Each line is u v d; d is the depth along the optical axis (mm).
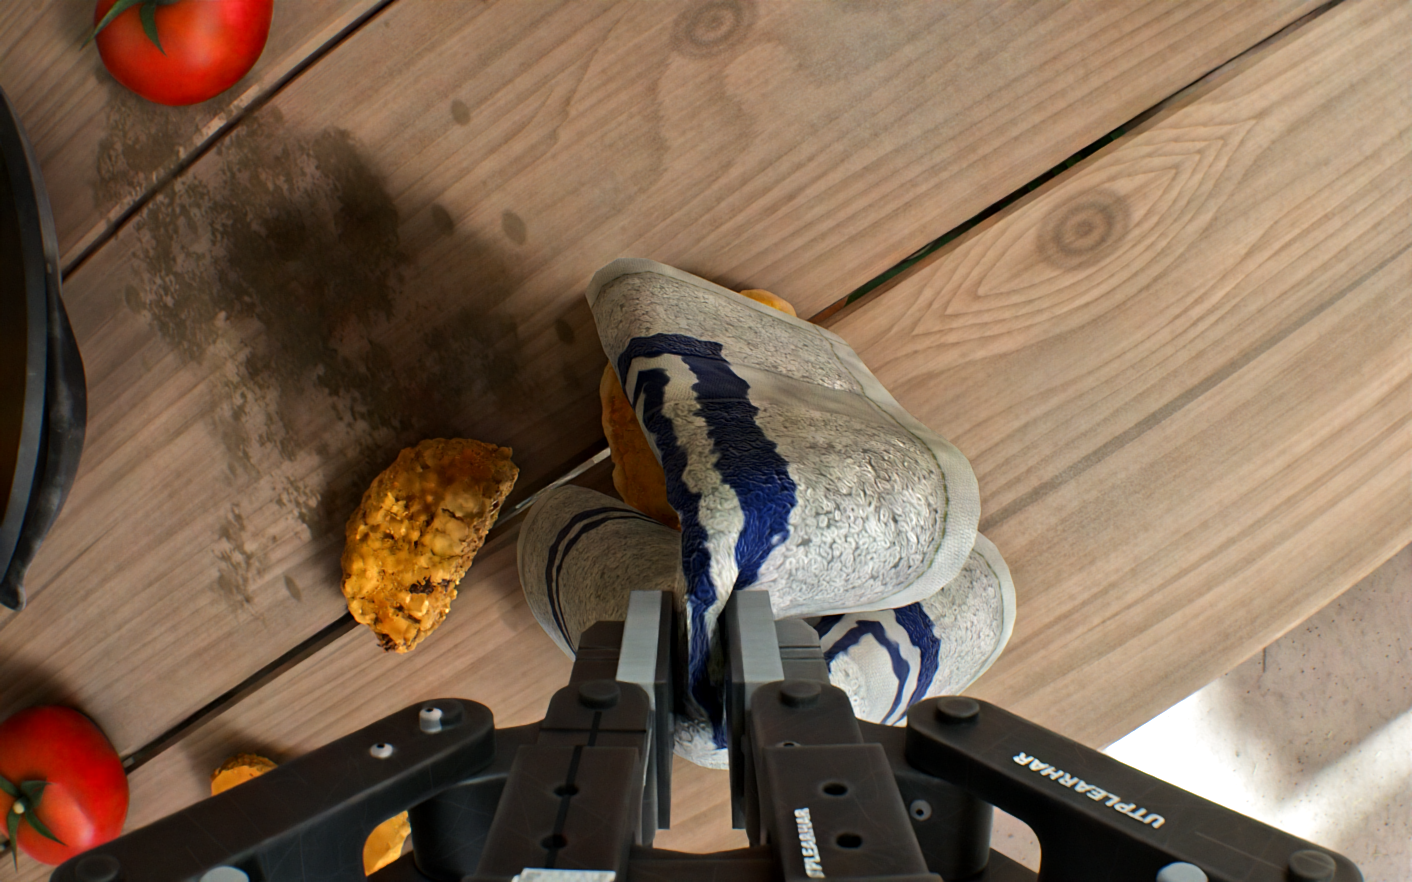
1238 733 1106
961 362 343
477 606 367
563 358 357
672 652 168
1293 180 325
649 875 97
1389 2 314
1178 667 343
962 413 344
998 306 340
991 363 342
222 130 369
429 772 116
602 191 351
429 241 359
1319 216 325
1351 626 1082
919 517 189
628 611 163
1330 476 332
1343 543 333
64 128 371
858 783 102
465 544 349
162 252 369
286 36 358
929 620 235
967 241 339
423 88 355
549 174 352
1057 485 343
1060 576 345
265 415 371
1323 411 331
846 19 338
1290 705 1097
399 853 364
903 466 195
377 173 359
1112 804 105
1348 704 1089
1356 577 334
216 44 319
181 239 369
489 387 359
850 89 340
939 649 236
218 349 371
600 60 347
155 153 366
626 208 351
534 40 349
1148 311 335
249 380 370
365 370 365
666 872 98
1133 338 336
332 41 362
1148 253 333
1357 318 326
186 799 389
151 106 366
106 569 385
